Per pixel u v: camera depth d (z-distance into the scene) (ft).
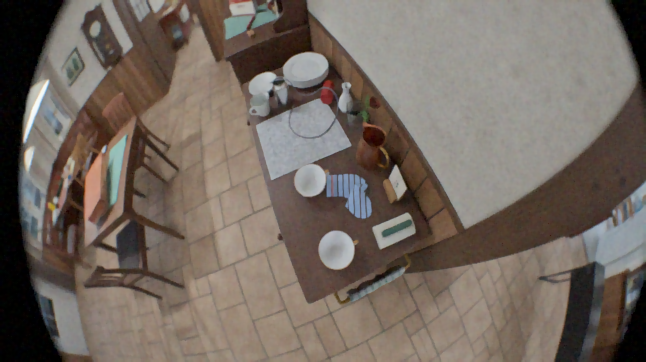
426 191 1.918
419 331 3.775
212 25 5.989
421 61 1.306
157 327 3.436
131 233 3.019
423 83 1.400
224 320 3.828
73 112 2.783
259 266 4.395
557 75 0.416
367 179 2.264
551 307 3.332
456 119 1.228
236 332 3.738
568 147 0.476
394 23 1.356
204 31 5.966
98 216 2.067
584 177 0.388
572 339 1.306
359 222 2.083
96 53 2.471
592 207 0.347
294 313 4.003
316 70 2.796
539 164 0.688
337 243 1.956
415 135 1.795
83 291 2.900
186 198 5.021
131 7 3.012
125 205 2.427
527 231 0.824
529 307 3.559
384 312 4.002
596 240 3.766
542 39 0.409
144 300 3.686
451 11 0.831
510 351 3.122
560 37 0.305
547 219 0.662
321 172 2.140
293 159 2.346
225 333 3.702
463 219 1.500
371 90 2.202
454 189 1.512
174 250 4.414
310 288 1.833
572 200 0.479
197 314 3.805
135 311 3.459
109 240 4.254
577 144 0.416
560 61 0.367
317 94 2.764
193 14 11.602
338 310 4.043
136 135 3.302
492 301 3.856
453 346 3.524
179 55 8.442
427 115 1.519
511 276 4.048
